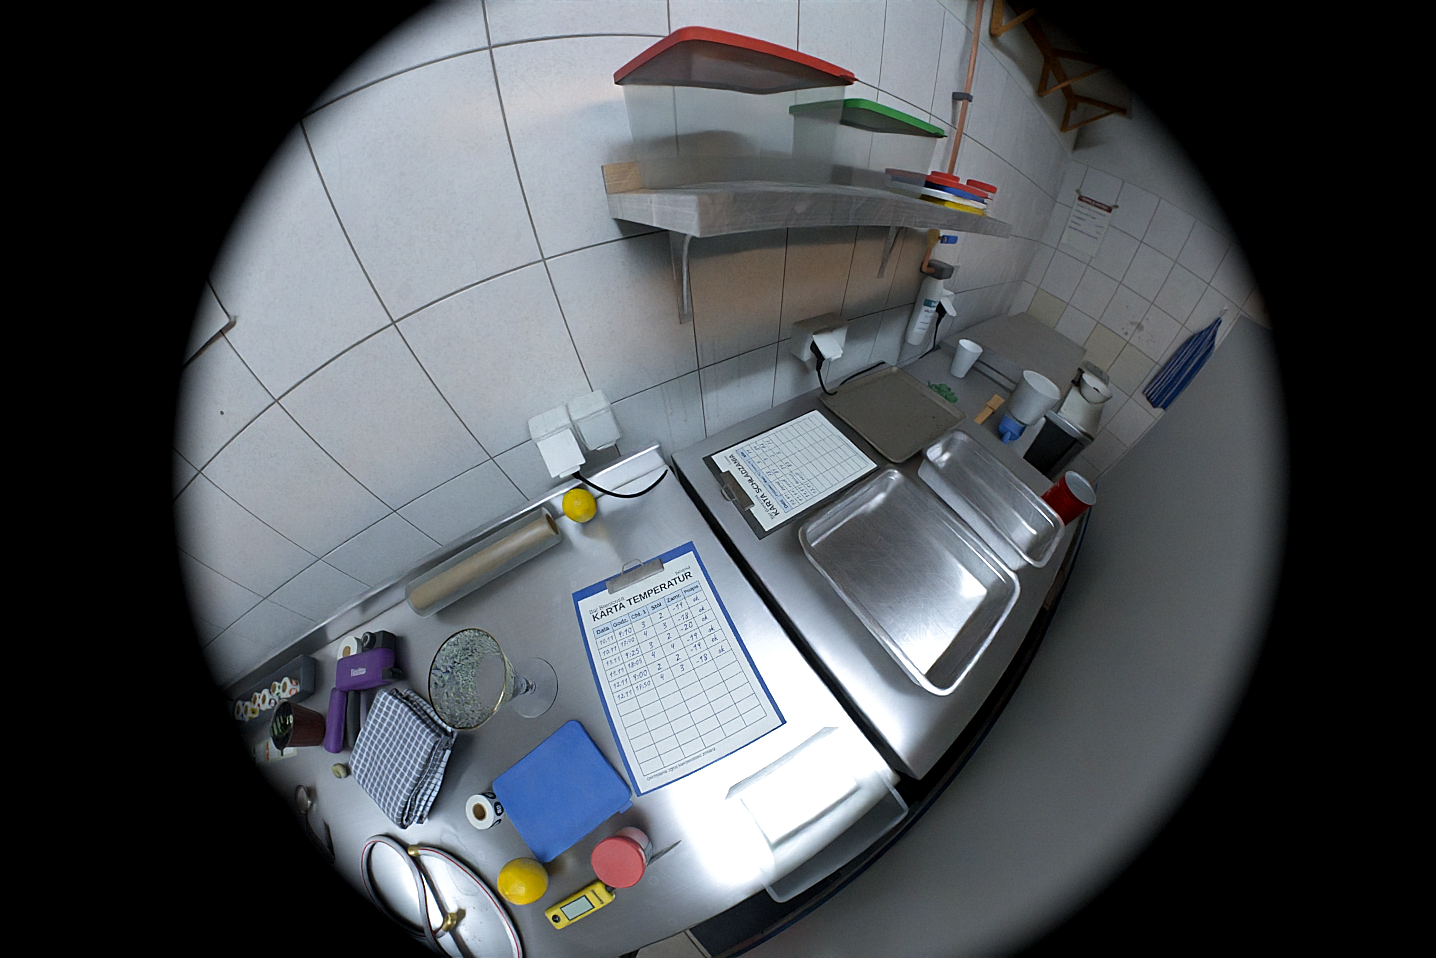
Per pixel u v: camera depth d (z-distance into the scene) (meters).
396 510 0.372
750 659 0.411
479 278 0.278
